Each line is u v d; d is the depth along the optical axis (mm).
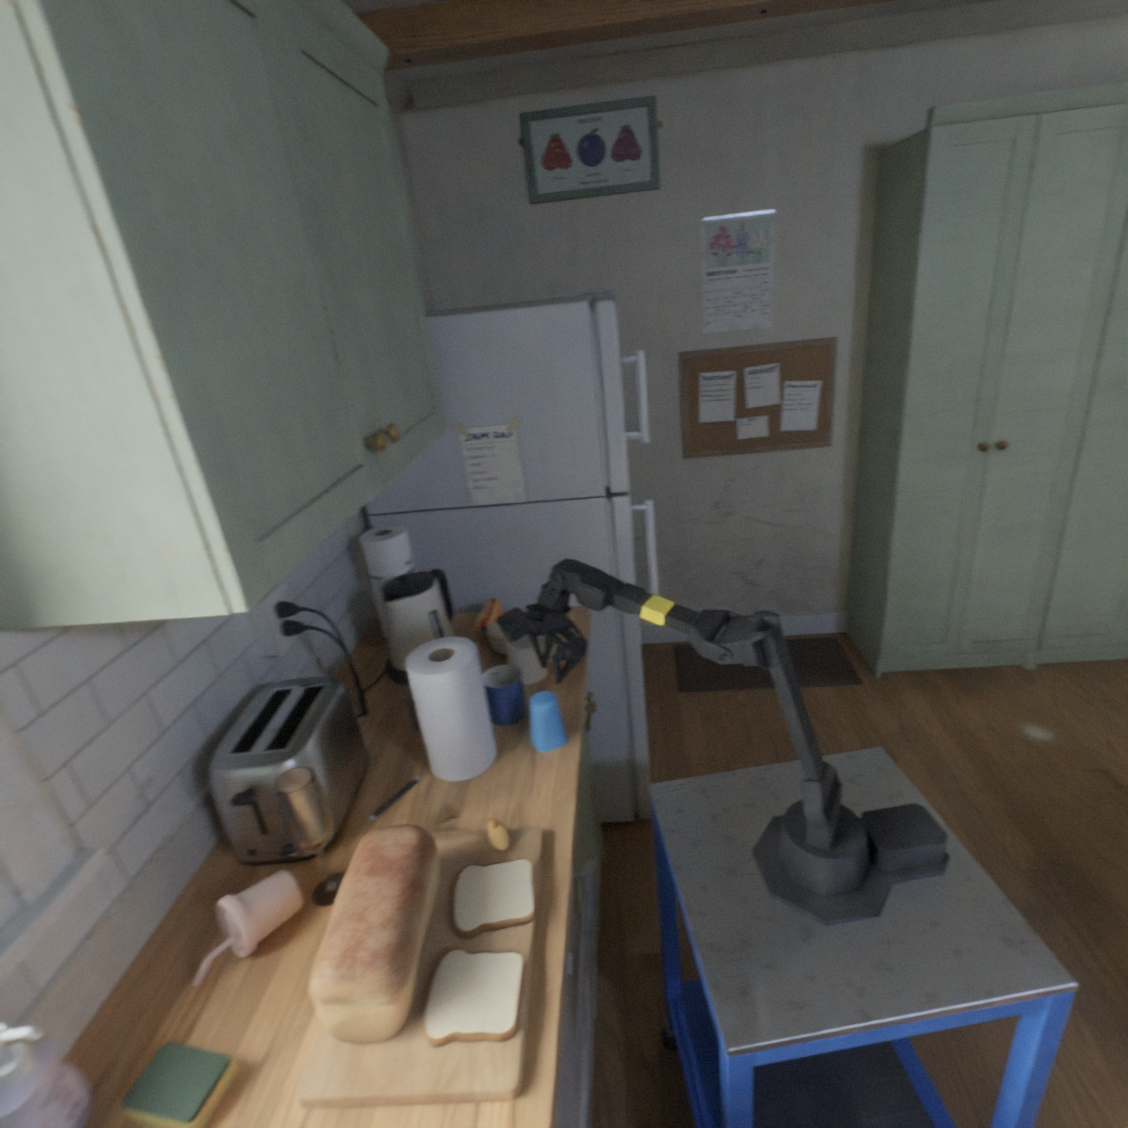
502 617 1071
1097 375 2233
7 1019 727
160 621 1002
